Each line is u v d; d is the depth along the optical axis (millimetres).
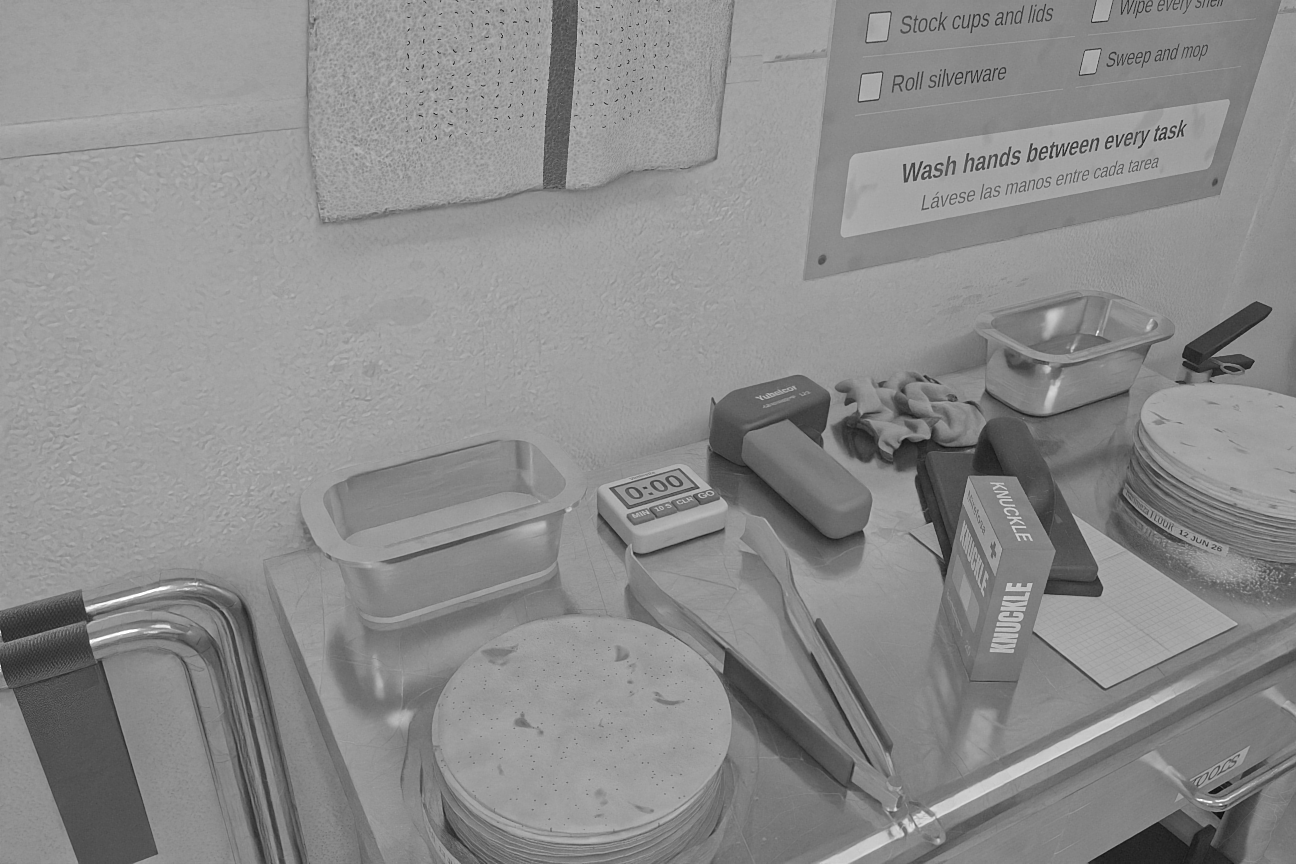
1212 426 811
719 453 851
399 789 563
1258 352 1322
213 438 699
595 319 805
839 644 670
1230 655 674
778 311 893
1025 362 902
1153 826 1008
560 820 485
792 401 850
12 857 773
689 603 699
